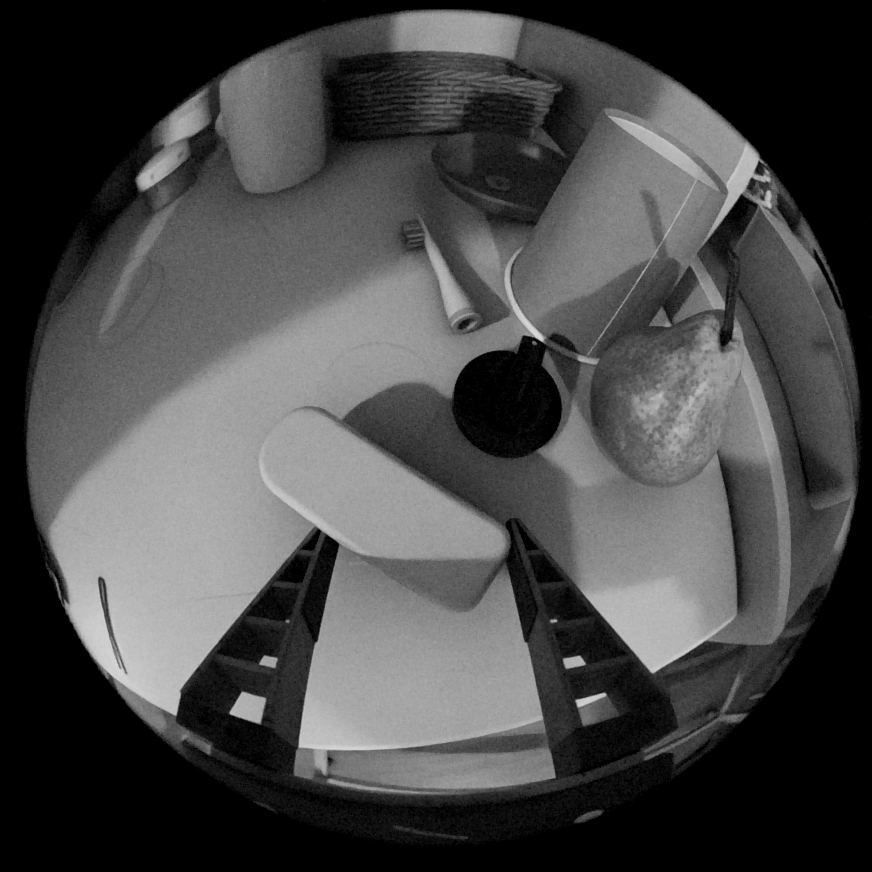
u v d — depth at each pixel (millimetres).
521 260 170
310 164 195
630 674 69
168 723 576
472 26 183
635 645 133
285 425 122
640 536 150
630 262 117
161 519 131
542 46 183
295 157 180
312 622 92
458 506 119
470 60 229
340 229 191
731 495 165
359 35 182
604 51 109
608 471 159
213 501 137
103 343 154
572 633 85
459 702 121
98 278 171
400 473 121
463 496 149
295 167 188
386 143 231
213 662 64
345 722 113
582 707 812
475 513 119
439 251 177
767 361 156
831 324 167
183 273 174
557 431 163
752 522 145
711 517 156
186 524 132
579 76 176
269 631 80
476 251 193
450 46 233
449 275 170
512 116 224
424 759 726
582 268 133
